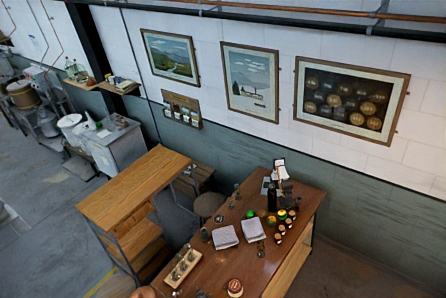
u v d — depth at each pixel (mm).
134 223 2734
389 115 2055
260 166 2954
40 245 3698
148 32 3083
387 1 1703
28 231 3891
